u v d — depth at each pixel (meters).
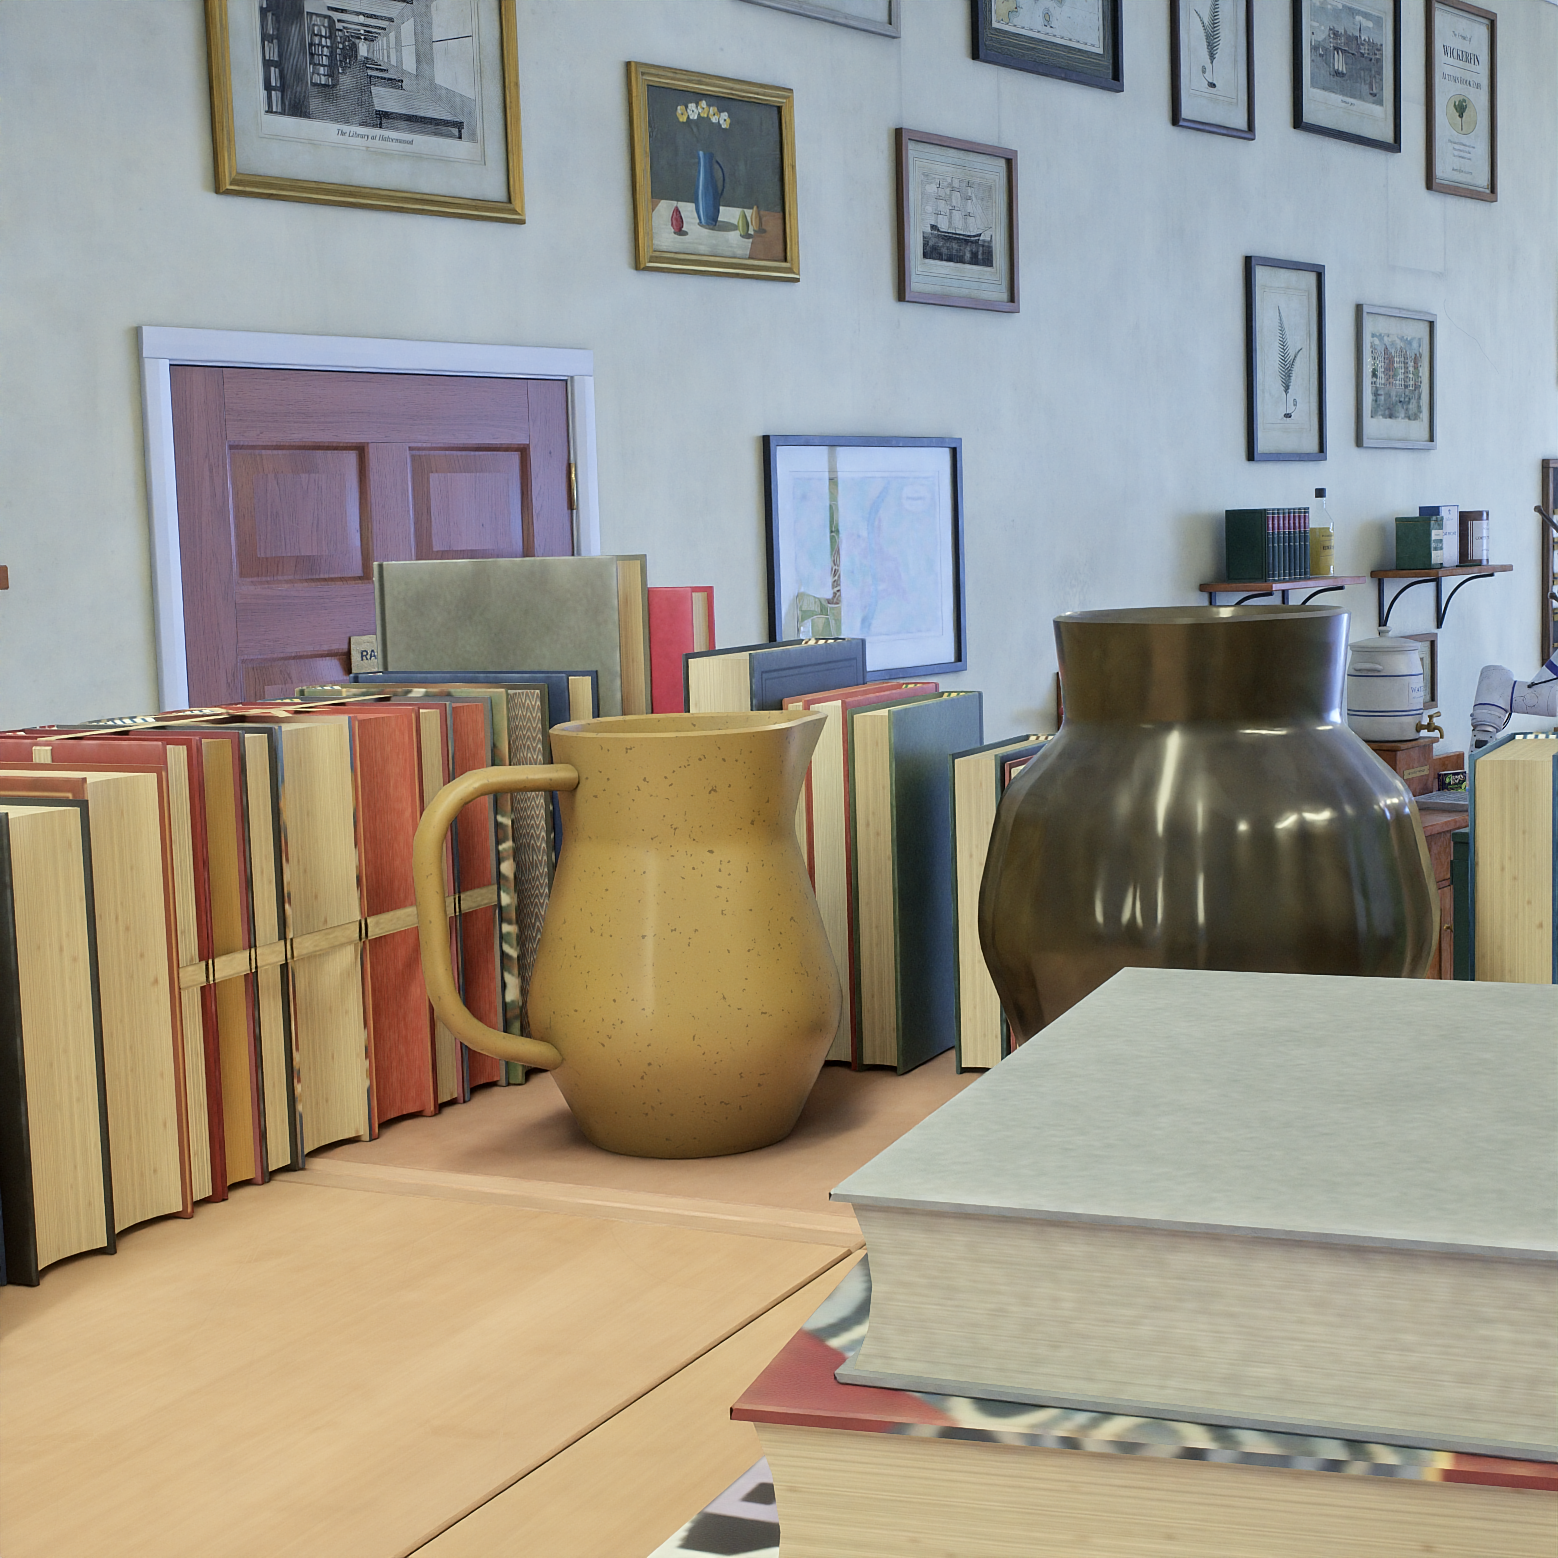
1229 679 0.824
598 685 1.094
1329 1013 0.561
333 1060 0.956
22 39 3.622
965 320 5.551
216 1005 0.881
